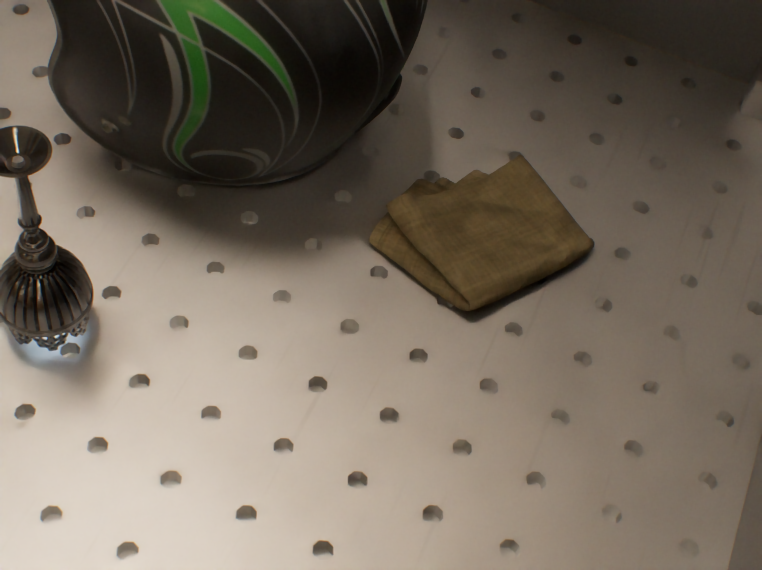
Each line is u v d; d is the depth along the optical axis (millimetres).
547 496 706
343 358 745
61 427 692
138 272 765
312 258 789
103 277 759
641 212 866
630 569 684
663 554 693
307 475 694
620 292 805
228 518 672
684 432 745
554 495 707
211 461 691
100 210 791
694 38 936
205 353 735
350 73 713
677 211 856
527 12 967
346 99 734
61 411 698
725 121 919
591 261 818
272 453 699
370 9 690
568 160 873
